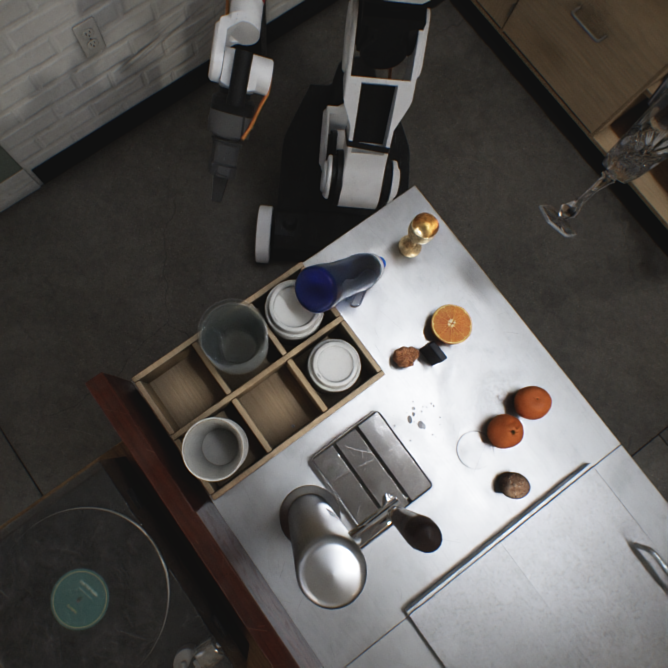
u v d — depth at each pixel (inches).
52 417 68.70
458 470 33.47
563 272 73.37
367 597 32.12
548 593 31.92
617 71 63.07
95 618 33.10
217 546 26.82
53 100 62.42
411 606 31.66
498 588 31.74
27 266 71.93
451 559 32.58
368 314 35.01
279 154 75.37
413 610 31.53
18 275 71.69
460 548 32.70
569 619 31.71
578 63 66.84
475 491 33.28
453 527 32.90
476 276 35.59
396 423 33.88
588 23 62.58
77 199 73.64
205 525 27.11
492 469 33.53
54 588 33.34
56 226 72.94
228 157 39.71
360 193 50.02
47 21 53.34
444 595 31.62
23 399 69.00
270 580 32.17
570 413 34.21
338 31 78.79
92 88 64.58
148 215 73.47
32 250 72.31
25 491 67.13
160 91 72.32
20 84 57.71
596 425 34.12
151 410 33.69
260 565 32.30
